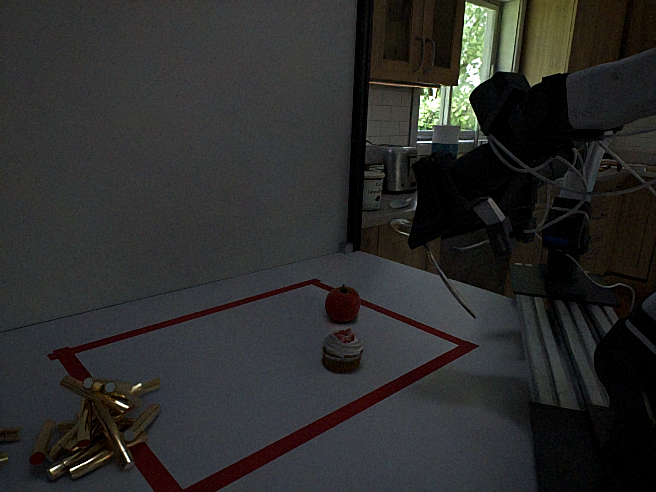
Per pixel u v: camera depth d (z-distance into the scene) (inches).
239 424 24.12
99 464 20.68
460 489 20.36
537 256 102.73
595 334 34.14
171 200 39.11
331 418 24.83
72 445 21.04
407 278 46.11
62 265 34.50
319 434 23.57
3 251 31.77
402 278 46.06
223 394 26.59
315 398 26.52
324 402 26.18
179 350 31.18
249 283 43.43
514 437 23.78
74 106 32.77
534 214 97.04
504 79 22.95
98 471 20.65
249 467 21.23
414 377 28.93
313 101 46.82
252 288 42.27
